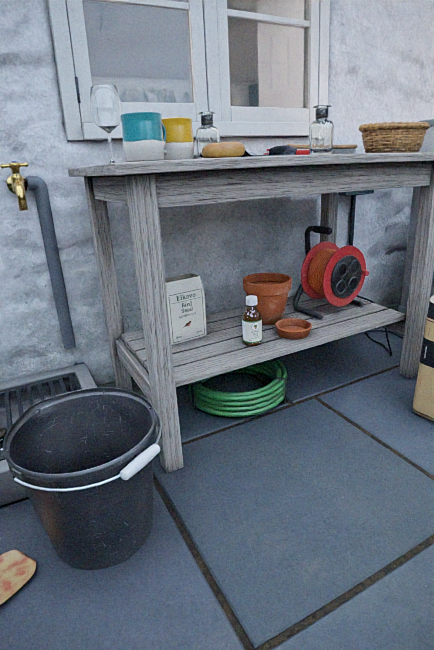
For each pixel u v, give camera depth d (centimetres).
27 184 115.3
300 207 163.0
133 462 68.4
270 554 78.2
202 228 147.4
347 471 98.6
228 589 71.8
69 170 113.5
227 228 151.3
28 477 64.9
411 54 166.2
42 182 115.0
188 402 131.3
